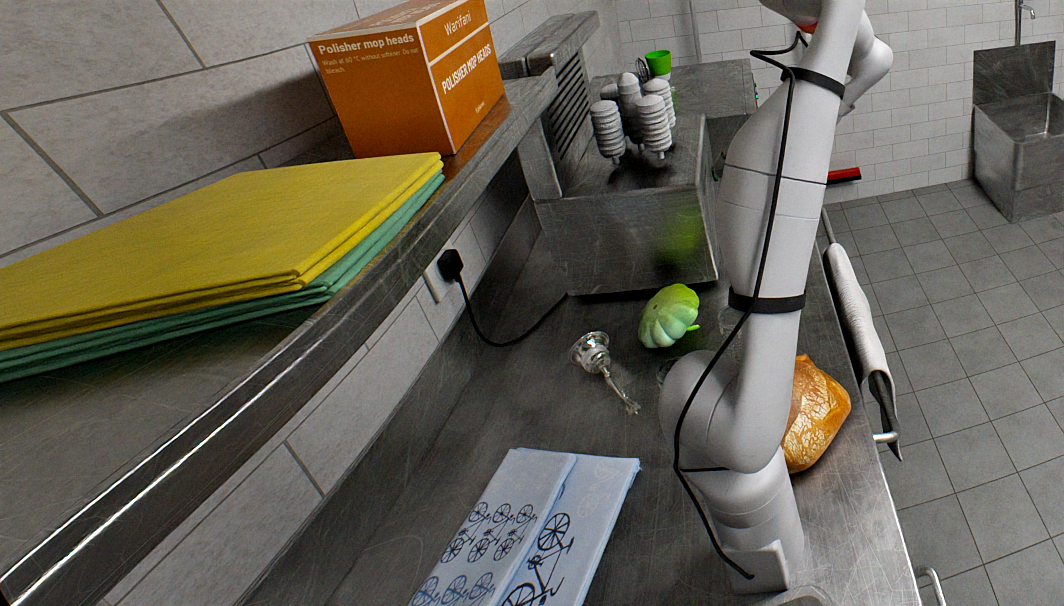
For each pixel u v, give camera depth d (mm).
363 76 442
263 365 238
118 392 246
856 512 553
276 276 277
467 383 717
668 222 914
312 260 287
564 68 961
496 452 614
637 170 955
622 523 536
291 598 464
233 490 430
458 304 748
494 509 537
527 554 503
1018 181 2459
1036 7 2776
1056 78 2940
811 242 448
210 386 242
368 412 545
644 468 605
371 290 302
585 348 743
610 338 835
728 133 1385
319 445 492
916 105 2771
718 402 390
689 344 833
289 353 248
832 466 617
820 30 459
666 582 482
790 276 424
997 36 2768
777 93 456
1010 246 2388
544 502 544
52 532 184
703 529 533
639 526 534
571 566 489
